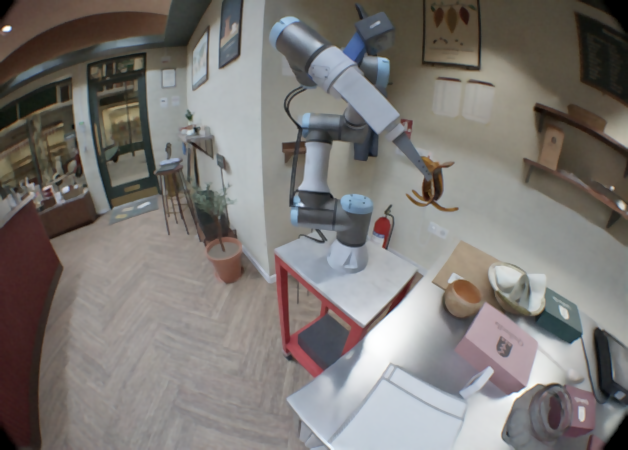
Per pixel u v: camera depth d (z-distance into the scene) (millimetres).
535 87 616
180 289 1451
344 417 207
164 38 1735
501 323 266
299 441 656
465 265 489
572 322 202
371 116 214
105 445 320
